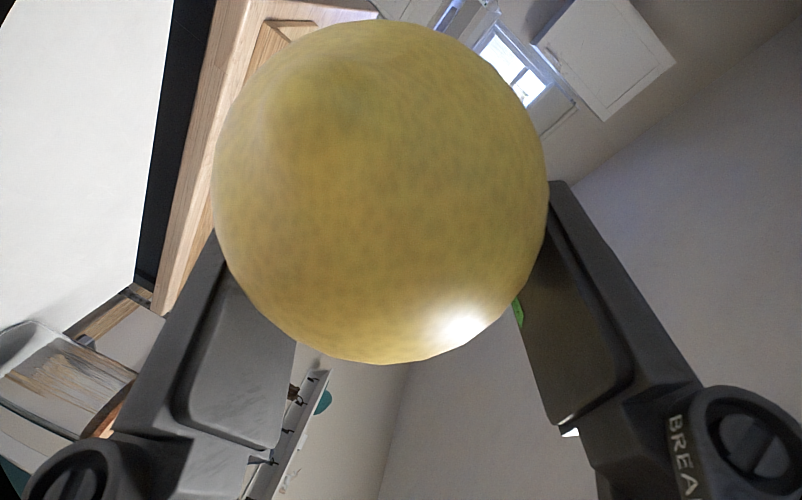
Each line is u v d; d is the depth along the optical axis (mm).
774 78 1561
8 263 334
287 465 1669
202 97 418
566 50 1743
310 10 458
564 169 2420
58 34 236
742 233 1234
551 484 1228
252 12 353
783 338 952
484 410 1764
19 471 1238
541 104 2175
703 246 1327
